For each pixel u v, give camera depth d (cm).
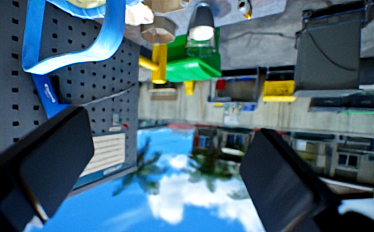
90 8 25.5
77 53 13.0
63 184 5.9
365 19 127.6
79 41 43.0
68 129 5.8
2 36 29.6
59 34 38.5
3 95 30.4
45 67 18.7
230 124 435.2
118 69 56.0
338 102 271.0
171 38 51.7
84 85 45.4
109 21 11.3
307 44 151.3
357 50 132.1
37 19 21.8
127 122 61.7
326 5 142.0
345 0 133.8
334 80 140.3
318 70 146.7
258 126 398.1
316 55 147.3
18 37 31.7
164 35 53.5
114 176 57.1
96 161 50.4
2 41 29.7
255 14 40.4
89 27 45.2
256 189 6.8
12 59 31.2
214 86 456.1
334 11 149.2
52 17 36.8
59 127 5.4
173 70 127.7
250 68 364.5
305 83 153.0
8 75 30.9
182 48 117.0
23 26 32.3
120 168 59.7
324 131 328.6
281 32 196.5
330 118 323.1
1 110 30.3
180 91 516.2
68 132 5.8
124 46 57.5
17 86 32.3
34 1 21.1
